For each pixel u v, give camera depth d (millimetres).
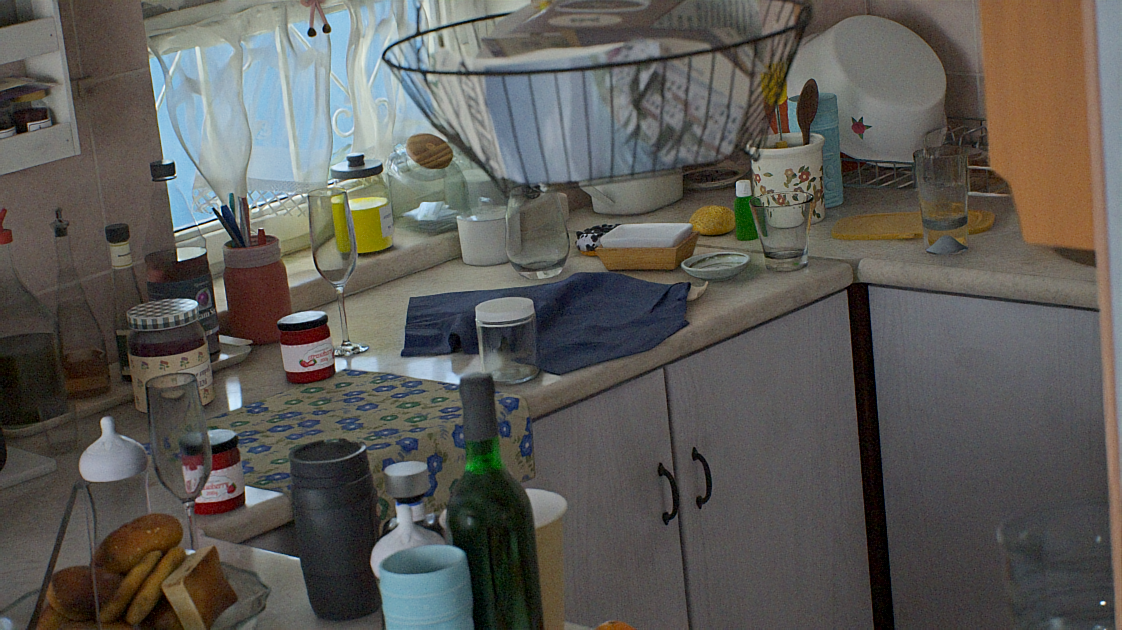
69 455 3244
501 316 3315
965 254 3725
